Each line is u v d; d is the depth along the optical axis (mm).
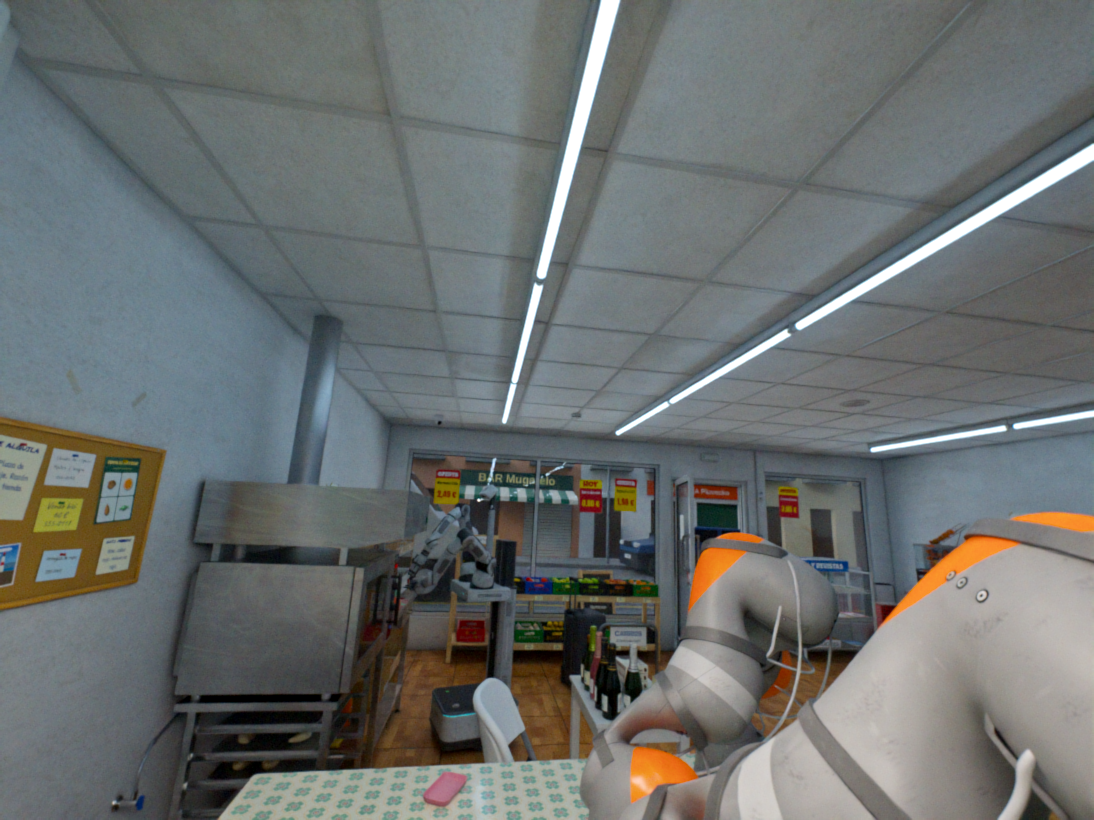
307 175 1431
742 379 3237
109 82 1140
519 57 1030
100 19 984
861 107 1113
